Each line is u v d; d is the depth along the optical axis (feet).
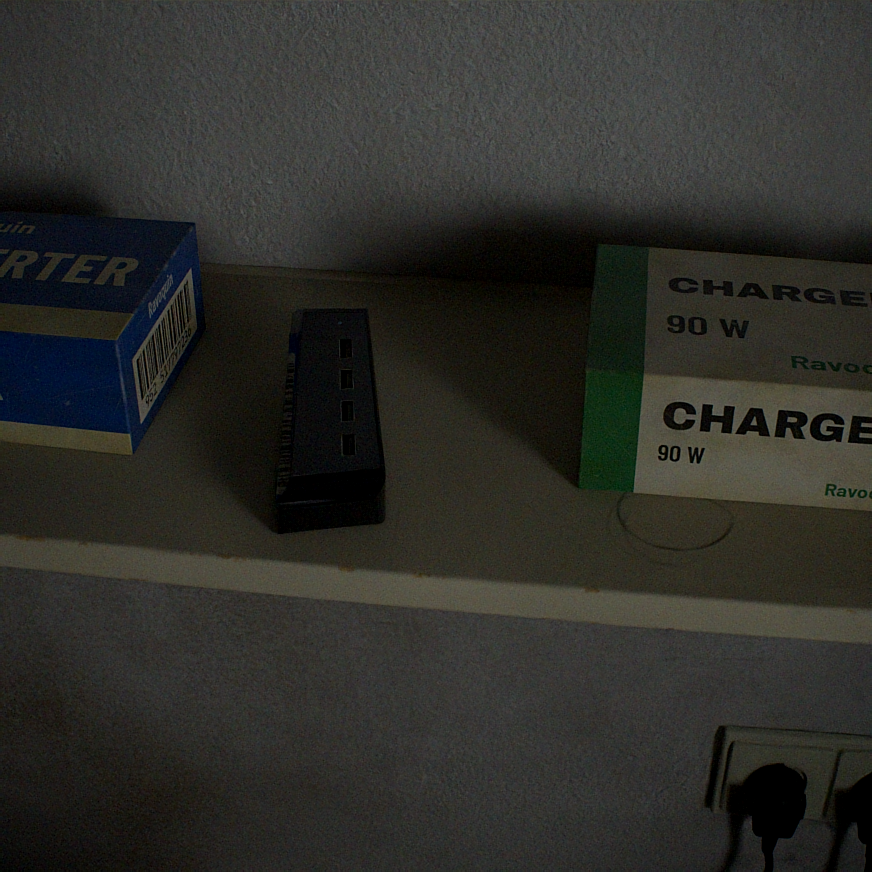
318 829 3.465
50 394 2.105
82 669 3.269
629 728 3.130
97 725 3.370
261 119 2.453
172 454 2.147
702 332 2.038
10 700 3.368
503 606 1.936
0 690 3.354
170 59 2.412
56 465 2.126
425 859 3.473
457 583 1.924
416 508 2.041
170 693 3.269
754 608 1.880
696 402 1.965
